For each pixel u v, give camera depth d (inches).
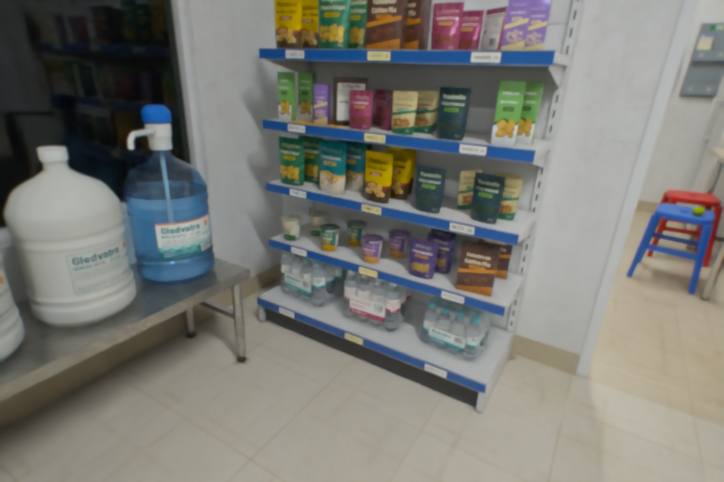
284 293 80.88
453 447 55.71
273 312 79.60
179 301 55.19
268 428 57.42
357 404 62.14
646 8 52.27
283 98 69.10
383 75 69.91
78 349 45.37
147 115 53.38
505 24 49.39
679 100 148.32
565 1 54.39
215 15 68.93
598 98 57.39
